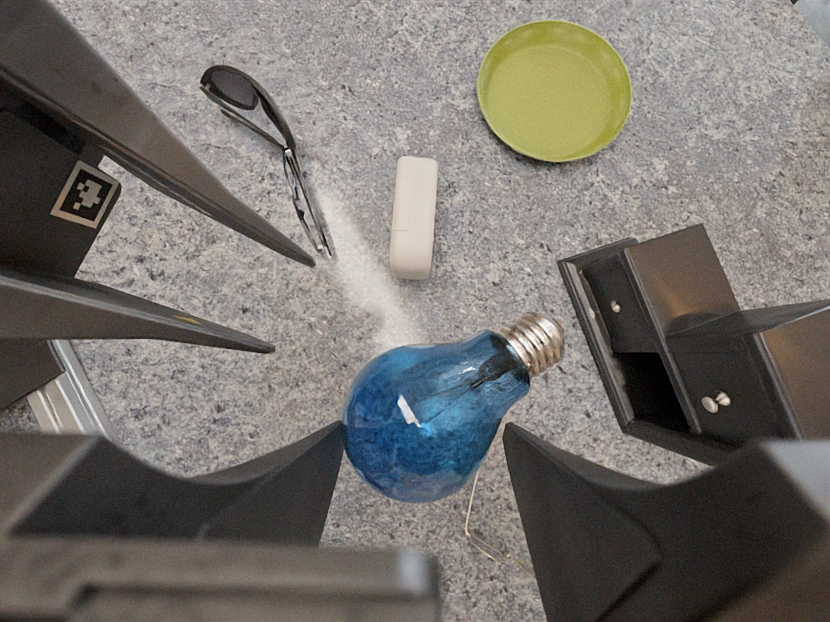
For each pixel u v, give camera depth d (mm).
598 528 73
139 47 505
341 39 510
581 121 492
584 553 80
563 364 458
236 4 515
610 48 480
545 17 517
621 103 480
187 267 468
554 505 96
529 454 116
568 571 88
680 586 52
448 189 484
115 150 96
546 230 479
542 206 483
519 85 498
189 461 439
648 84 506
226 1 515
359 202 481
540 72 500
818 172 493
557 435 447
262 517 80
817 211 486
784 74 510
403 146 491
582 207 483
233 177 483
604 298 425
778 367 248
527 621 421
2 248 106
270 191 482
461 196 483
